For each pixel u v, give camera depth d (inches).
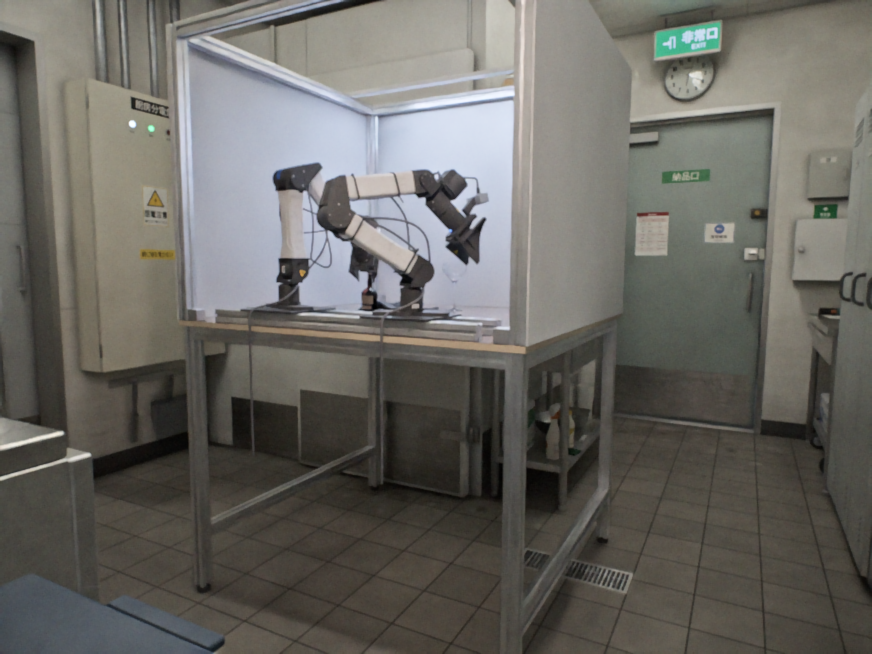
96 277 106.02
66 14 105.27
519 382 51.60
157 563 82.43
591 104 64.61
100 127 104.58
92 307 107.26
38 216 105.04
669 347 159.69
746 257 148.64
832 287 137.93
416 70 101.54
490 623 69.19
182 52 68.64
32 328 109.25
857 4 130.96
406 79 102.60
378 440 108.92
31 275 107.78
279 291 66.91
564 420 99.16
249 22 63.57
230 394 134.20
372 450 107.28
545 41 50.13
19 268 106.74
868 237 82.71
